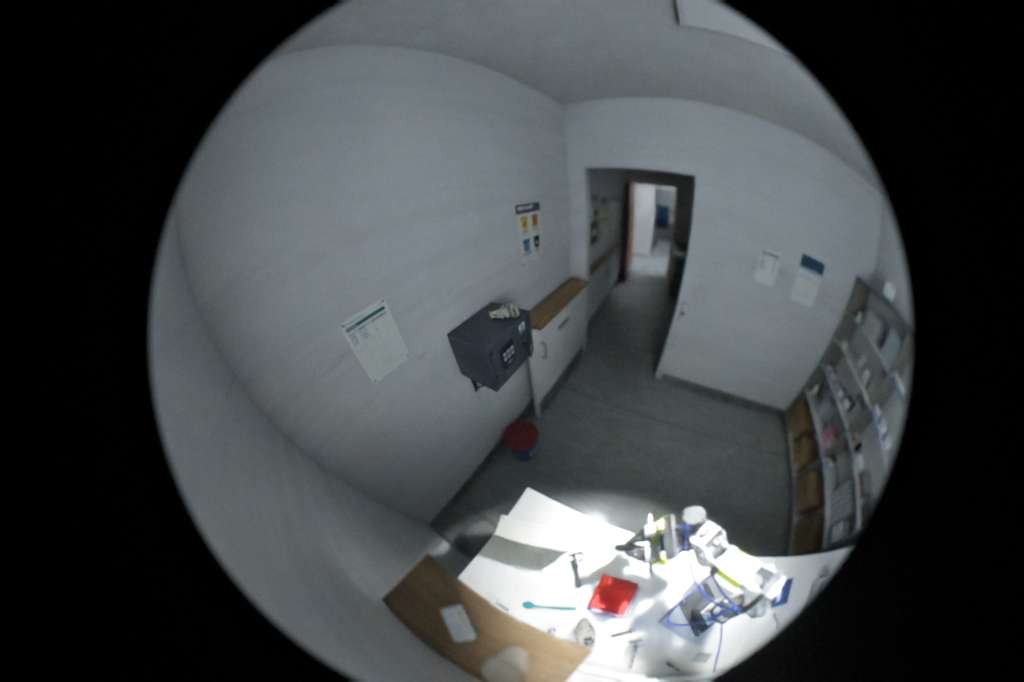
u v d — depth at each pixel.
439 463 1.214
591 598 0.388
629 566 0.461
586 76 0.745
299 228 0.388
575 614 0.344
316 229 0.441
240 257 0.232
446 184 0.806
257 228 0.257
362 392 0.730
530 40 0.405
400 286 0.790
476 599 0.239
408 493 1.012
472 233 1.031
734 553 0.212
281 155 0.219
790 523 0.535
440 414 1.151
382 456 0.844
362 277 0.642
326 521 0.306
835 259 0.540
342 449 0.656
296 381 0.480
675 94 0.720
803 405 1.101
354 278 0.616
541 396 1.952
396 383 0.872
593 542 0.565
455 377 1.196
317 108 0.222
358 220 0.558
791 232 0.795
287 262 0.387
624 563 0.475
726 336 1.591
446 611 0.186
